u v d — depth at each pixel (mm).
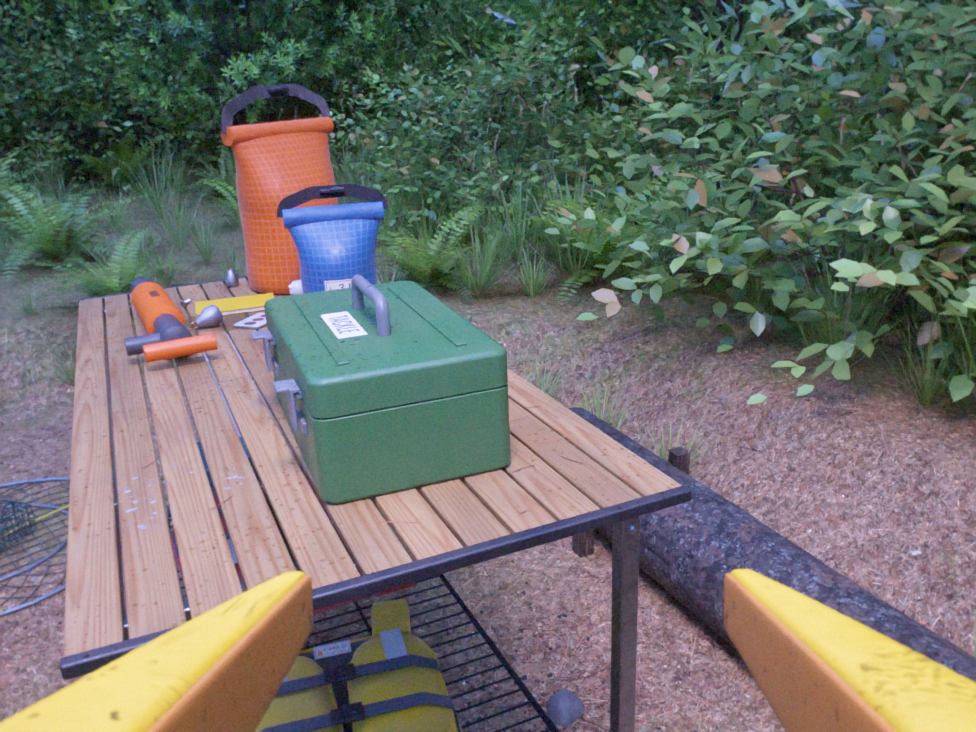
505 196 4231
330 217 1419
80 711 88
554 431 966
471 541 739
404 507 801
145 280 1547
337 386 771
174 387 1138
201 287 1714
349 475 802
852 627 115
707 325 2656
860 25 2461
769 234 2610
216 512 806
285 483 857
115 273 3550
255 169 1510
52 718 86
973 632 1503
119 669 101
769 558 1560
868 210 1946
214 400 1086
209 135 7071
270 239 1553
